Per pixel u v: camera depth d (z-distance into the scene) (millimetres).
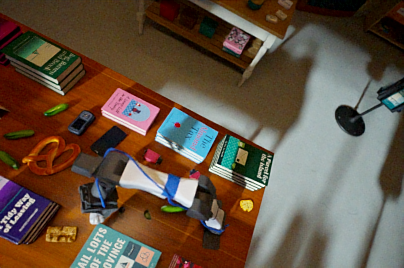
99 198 617
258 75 2452
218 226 751
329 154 2248
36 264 724
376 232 2012
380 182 2273
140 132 1001
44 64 894
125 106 980
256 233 1721
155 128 1033
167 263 821
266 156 981
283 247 1732
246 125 2125
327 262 1775
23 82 960
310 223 1877
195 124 990
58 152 857
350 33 3353
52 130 909
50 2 2122
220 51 2135
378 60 3243
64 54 936
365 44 3334
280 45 2779
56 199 813
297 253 1741
